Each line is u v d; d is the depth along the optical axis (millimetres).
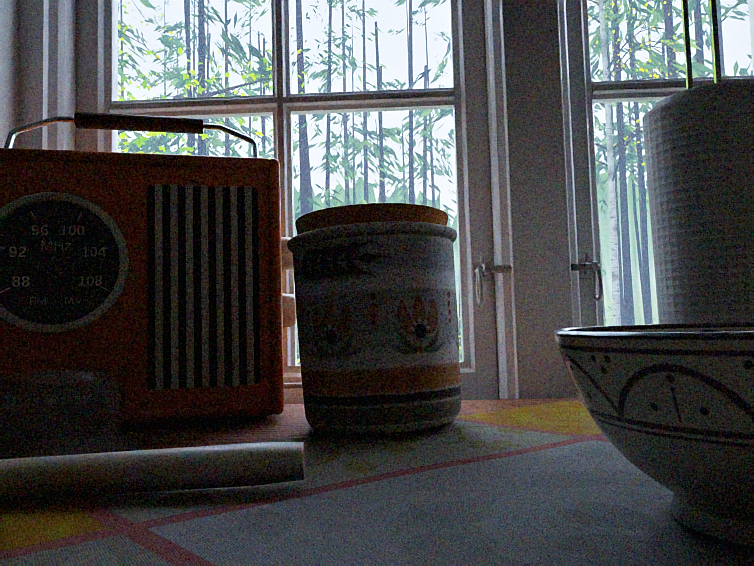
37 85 675
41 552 228
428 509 267
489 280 690
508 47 663
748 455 186
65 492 290
